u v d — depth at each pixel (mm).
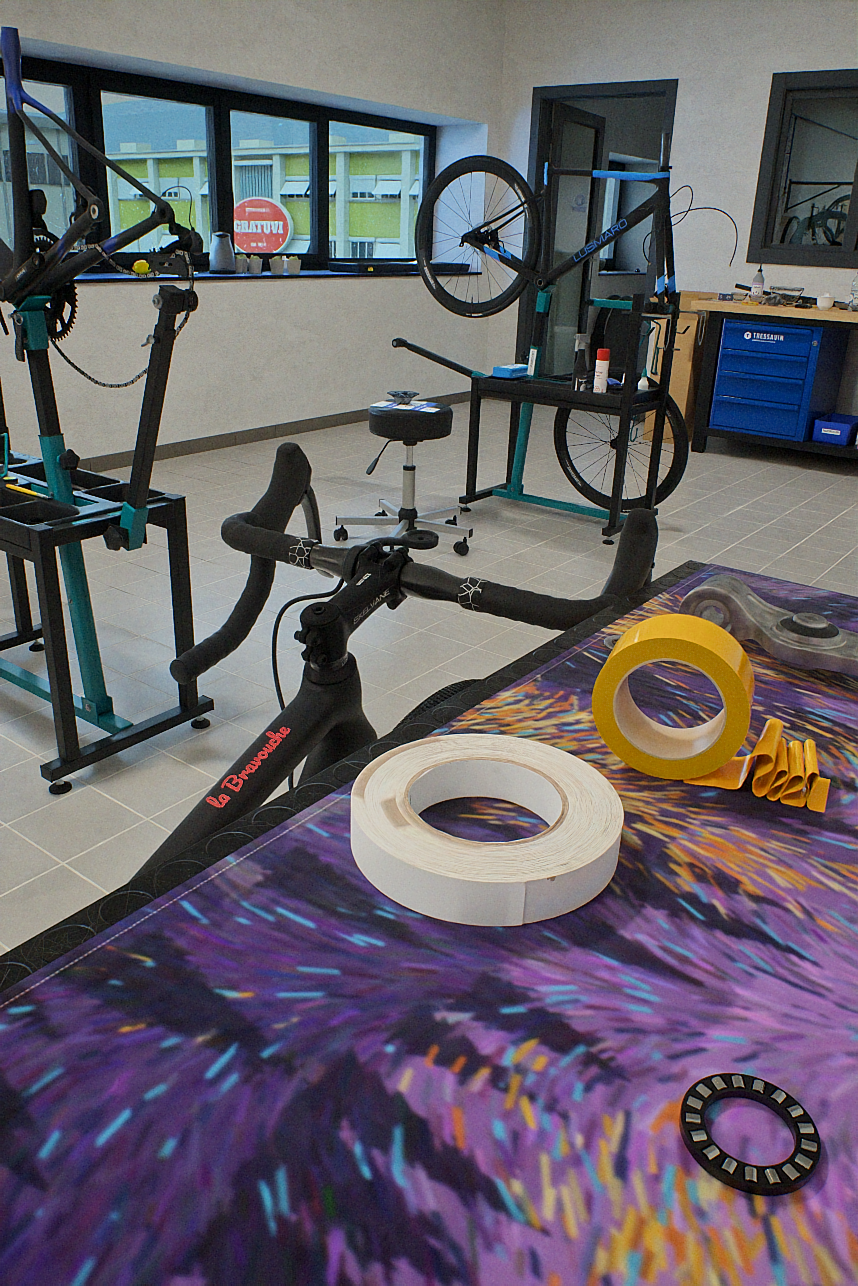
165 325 1788
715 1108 338
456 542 3846
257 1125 325
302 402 5987
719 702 640
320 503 4500
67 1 4164
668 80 6037
